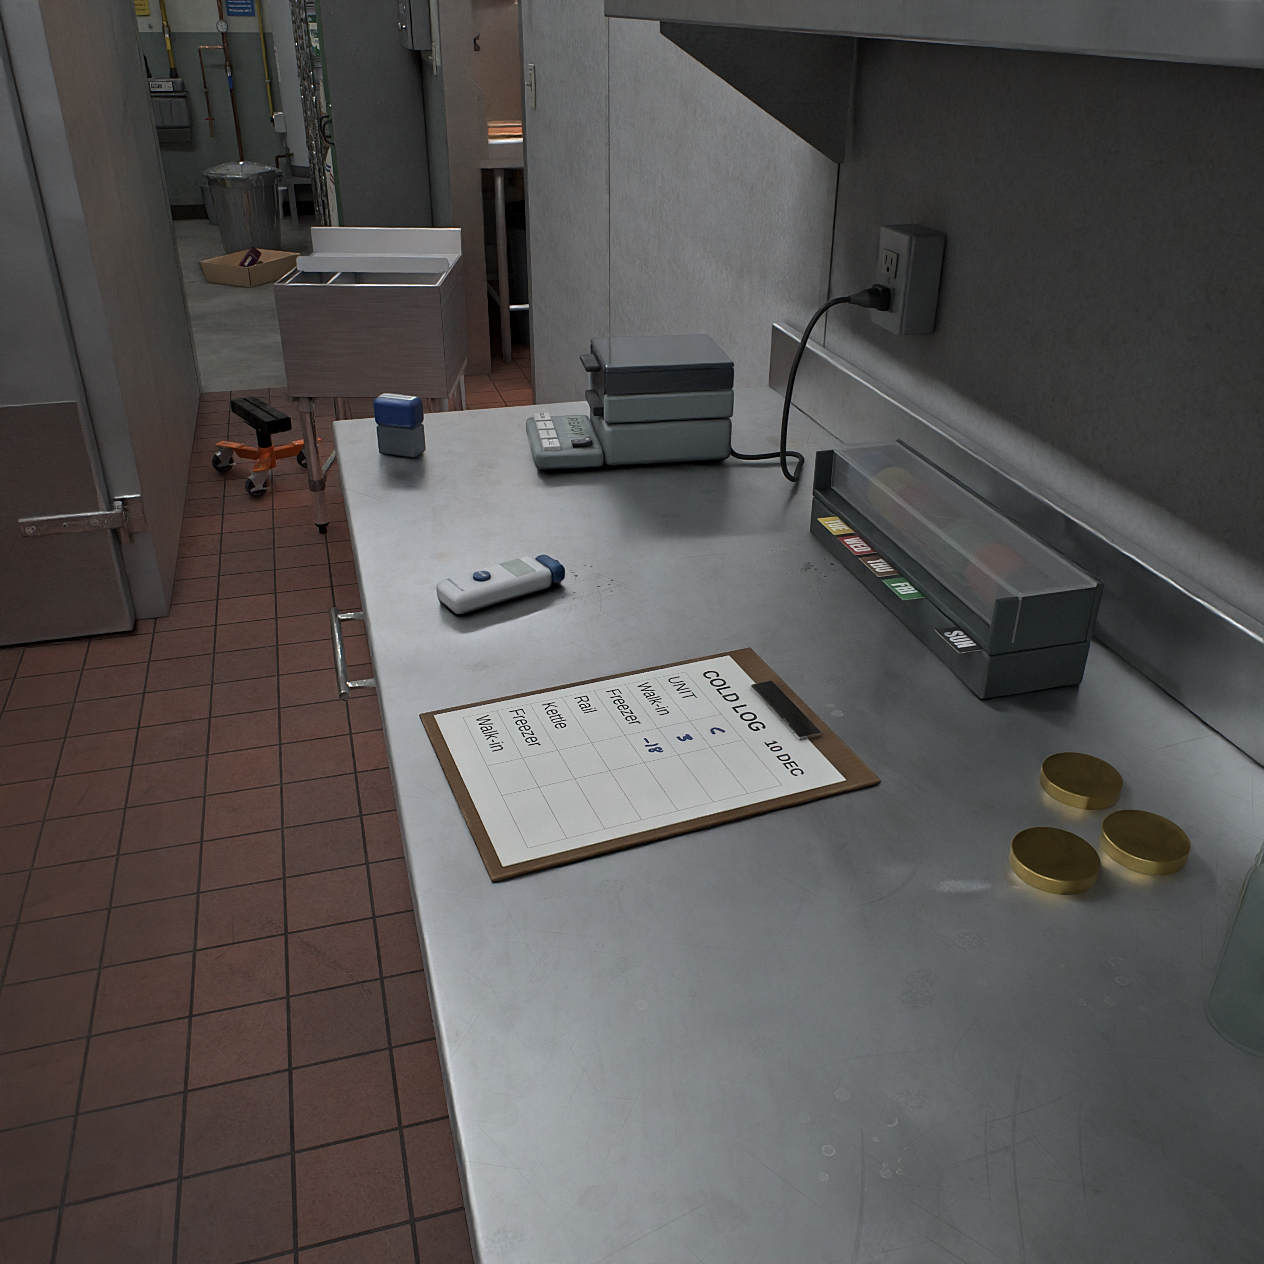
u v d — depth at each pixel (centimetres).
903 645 111.3
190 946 200.9
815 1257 57.2
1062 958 75.2
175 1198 159.1
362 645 293.8
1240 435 95.0
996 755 95.3
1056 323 116.3
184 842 225.4
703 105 203.7
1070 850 82.9
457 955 74.9
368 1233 154.8
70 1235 154.2
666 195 229.7
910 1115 64.6
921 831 86.5
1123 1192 60.5
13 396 263.4
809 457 156.3
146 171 388.7
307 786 241.6
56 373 263.7
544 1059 67.7
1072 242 112.3
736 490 145.7
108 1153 165.1
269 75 806.9
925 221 137.7
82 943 201.3
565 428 156.6
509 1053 68.1
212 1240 153.8
